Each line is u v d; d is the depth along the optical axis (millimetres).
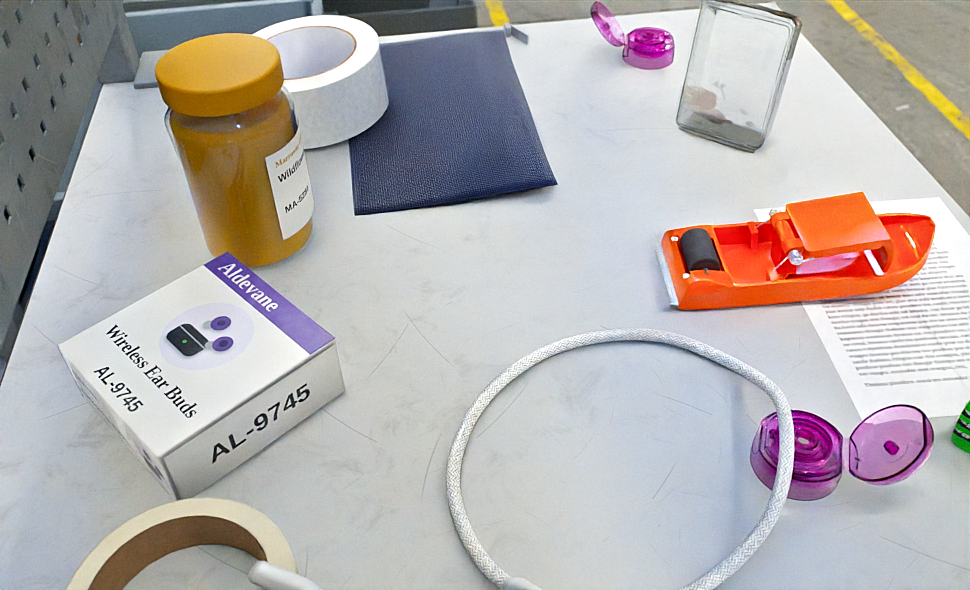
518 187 586
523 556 393
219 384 419
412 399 462
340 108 620
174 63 478
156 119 675
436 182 596
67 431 451
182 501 389
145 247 560
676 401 457
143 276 539
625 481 421
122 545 389
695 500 412
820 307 506
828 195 585
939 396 455
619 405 456
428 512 411
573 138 643
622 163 618
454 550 396
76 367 430
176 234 569
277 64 477
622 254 545
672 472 424
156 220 581
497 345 490
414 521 407
